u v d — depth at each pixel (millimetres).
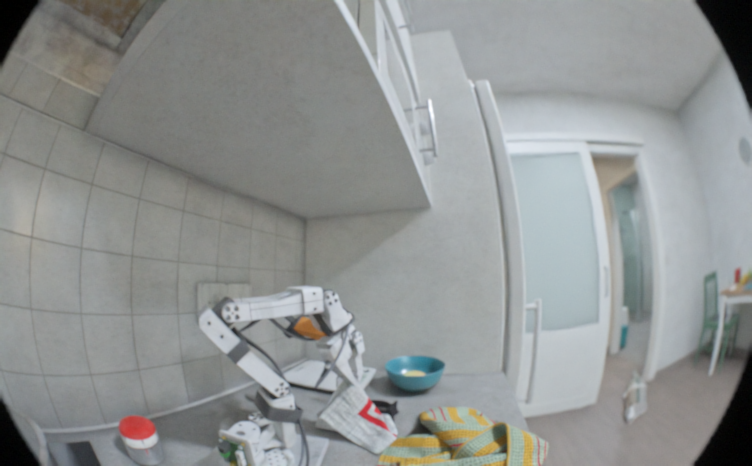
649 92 1006
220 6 112
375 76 218
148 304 306
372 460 259
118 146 253
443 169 701
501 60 1424
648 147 1174
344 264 758
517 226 611
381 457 263
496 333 575
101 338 202
